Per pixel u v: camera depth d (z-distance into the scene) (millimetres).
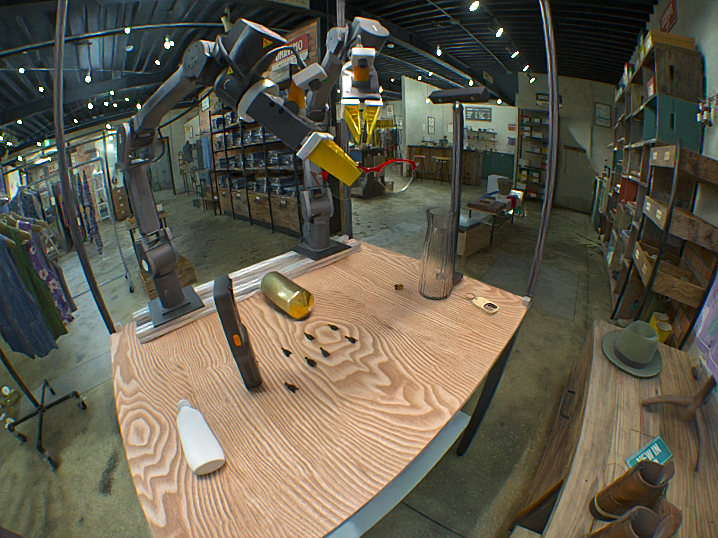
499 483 791
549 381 1222
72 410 922
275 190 3276
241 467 296
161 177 10820
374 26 385
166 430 329
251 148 3992
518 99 4826
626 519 179
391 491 662
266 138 3193
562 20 1789
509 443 952
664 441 360
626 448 411
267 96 290
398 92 7972
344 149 909
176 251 569
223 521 218
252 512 238
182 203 6414
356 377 459
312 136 303
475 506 724
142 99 4497
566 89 3904
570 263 2510
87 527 413
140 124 379
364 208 4511
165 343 522
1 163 2518
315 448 335
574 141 4281
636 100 1337
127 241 3828
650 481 236
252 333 569
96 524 447
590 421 539
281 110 295
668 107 740
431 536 644
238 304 672
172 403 381
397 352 512
